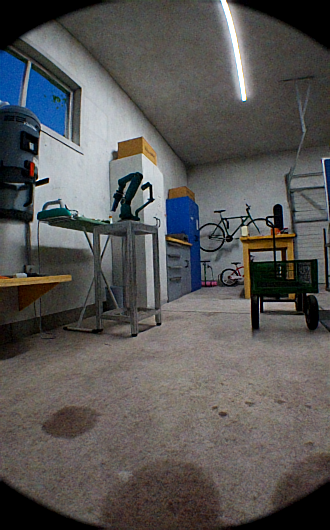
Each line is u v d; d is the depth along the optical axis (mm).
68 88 2282
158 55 2562
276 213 5124
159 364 1166
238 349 1326
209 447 583
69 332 1824
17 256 1671
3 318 1543
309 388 836
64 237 2117
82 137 2345
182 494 438
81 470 506
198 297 3615
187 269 4131
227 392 868
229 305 2797
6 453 533
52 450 570
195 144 4841
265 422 668
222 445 587
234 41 2309
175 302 3193
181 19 2052
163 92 3245
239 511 377
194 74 2898
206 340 1518
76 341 1585
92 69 2493
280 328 1701
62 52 2034
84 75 2367
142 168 2633
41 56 1817
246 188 5451
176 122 4031
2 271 1556
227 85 3107
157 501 421
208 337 1580
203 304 2943
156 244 1956
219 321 2020
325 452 503
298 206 4986
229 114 3808
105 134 2746
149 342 1522
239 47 2425
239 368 1074
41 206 1885
